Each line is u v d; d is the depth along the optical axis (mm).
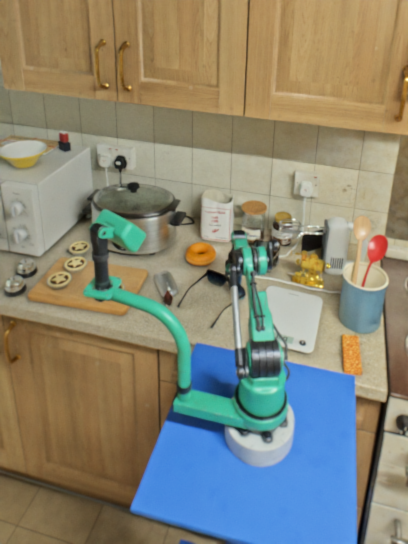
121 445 1527
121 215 1562
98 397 1479
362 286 1365
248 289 1037
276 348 941
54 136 1908
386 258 1676
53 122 1887
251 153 1727
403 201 1645
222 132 1727
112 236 958
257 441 965
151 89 1378
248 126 1695
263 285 1509
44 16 1384
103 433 1528
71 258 1539
